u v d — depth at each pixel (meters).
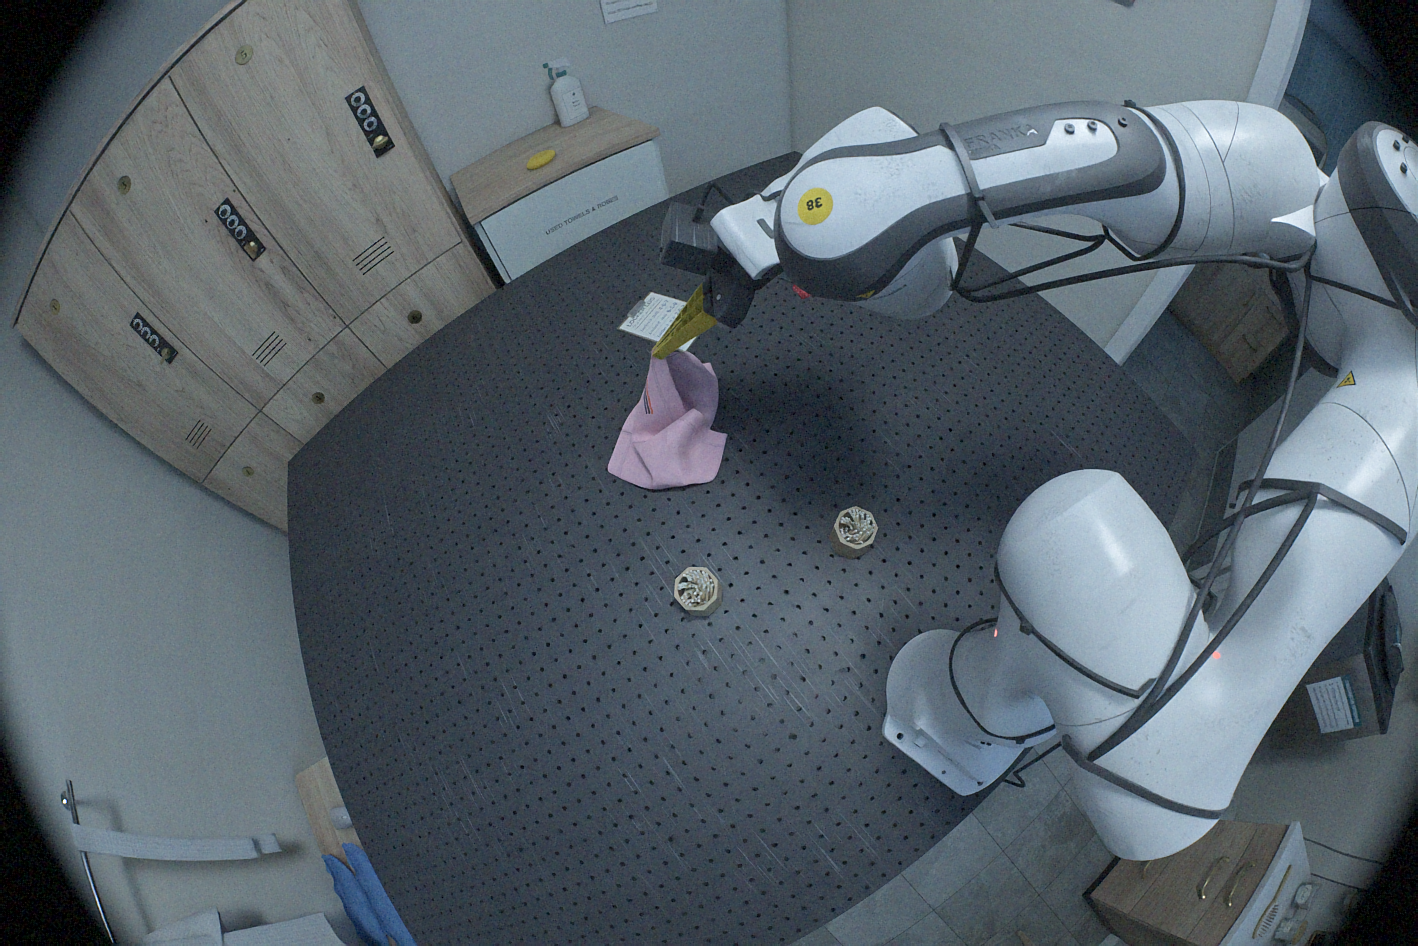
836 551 0.544
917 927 0.786
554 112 1.122
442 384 0.778
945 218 0.189
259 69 0.260
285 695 0.760
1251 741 0.071
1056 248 1.024
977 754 0.337
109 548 0.301
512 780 0.442
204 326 0.502
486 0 0.678
